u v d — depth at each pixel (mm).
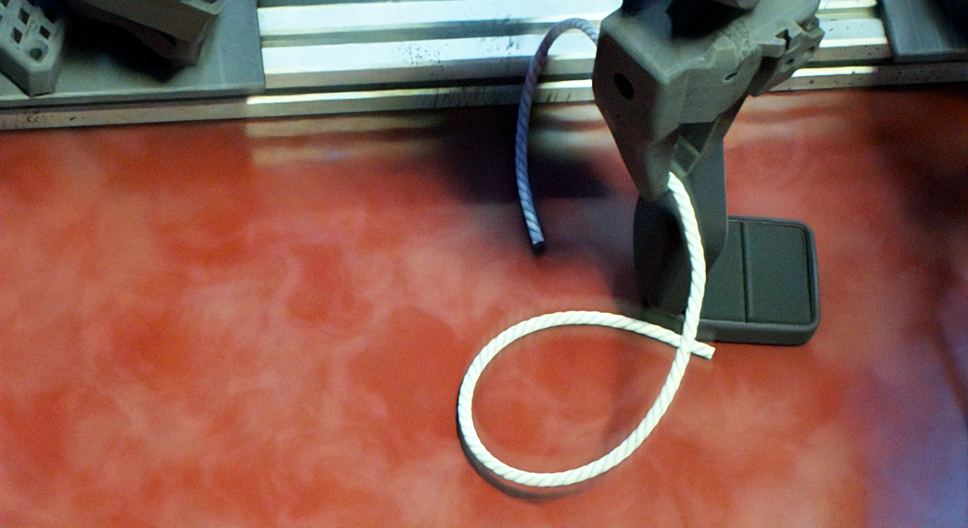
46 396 864
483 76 909
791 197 916
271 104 913
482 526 848
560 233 904
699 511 854
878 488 861
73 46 888
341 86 915
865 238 909
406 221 903
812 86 935
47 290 883
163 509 845
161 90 882
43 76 867
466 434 856
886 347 888
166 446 857
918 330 891
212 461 855
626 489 857
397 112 926
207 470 853
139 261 891
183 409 864
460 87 917
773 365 882
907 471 865
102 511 844
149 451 855
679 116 754
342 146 917
